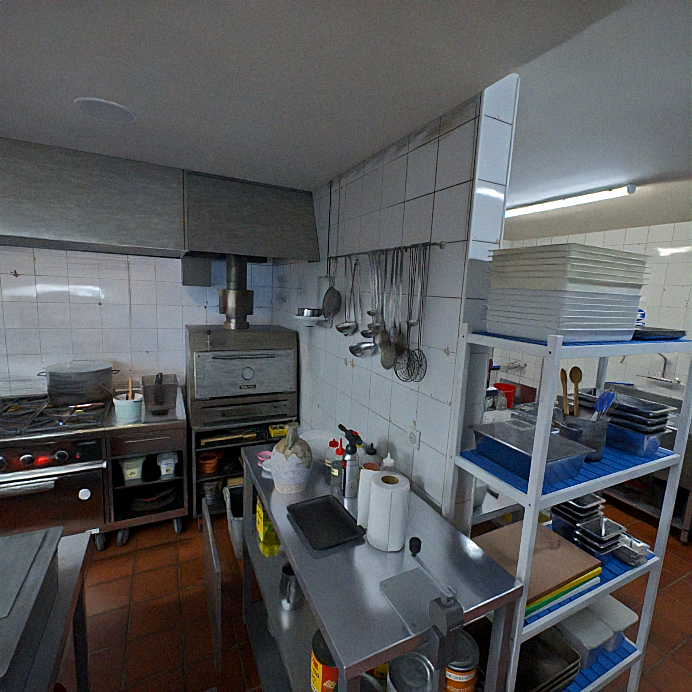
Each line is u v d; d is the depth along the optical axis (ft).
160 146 6.210
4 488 7.002
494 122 4.138
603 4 2.789
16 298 9.125
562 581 4.161
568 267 3.398
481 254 4.360
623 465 4.412
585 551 4.749
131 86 4.323
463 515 4.943
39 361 9.526
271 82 4.087
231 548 8.528
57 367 8.749
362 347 6.350
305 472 4.862
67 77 4.197
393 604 3.207
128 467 8.389
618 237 12.621
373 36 3.266
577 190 8.424
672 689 5.891
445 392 4.678
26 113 5.194
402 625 3.031
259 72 3.907
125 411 8.031
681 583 8.158
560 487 3.797
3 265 8.921
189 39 3.432
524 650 4.970
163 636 6.341
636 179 7.482
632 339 4.345
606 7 2.816
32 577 3.267
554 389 3.365
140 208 7.149
